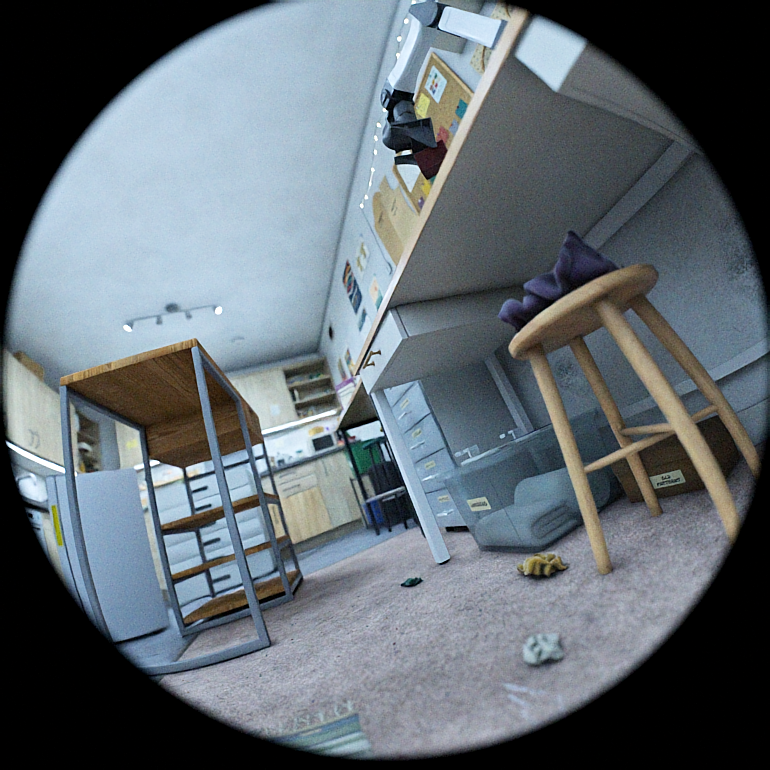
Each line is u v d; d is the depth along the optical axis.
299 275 3.229
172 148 1.739
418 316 0.925
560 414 0.611
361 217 2.481
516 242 0.849
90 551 1.362
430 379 1.437
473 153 0.536
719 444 0.658
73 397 1.044
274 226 2.584
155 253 2.341
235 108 1.691
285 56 1.537
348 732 0.362
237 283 2.997
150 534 2.922
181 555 2.363
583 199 0.770
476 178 0.593
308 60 1.600
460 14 0.566
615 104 0.398
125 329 2.906
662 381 0.452
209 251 2.545
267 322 3.735
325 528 3.402
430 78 1.415
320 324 4.204
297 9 1.320
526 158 0.585
